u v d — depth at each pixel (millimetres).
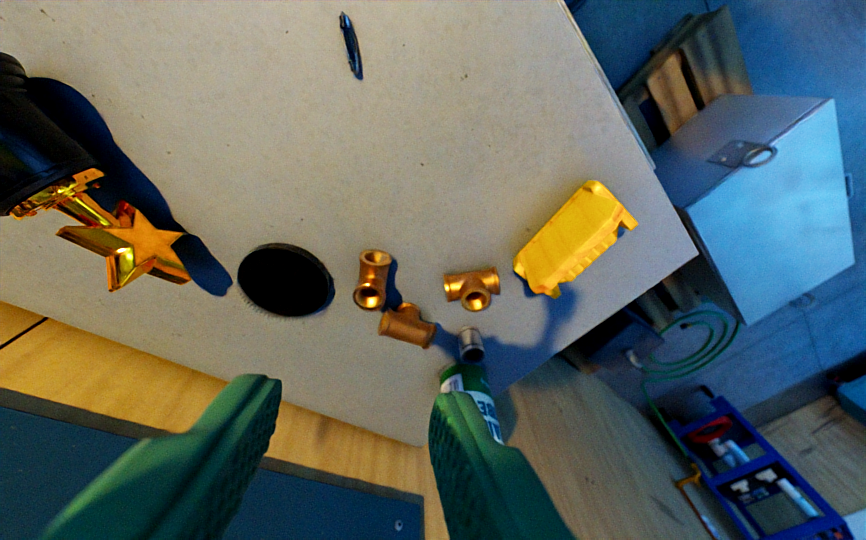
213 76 198
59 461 234
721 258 924
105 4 173
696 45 866
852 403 2216
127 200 233
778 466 1887
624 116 305
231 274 280
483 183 262
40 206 174
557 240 248
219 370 346
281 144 225
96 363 297
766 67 1059
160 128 210
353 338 344
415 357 374
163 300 286
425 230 280
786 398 2545
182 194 236
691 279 1284
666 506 1263
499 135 241
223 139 219
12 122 158
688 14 933
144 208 238
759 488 1972
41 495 218
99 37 181
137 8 176
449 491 69
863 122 1221
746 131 806
